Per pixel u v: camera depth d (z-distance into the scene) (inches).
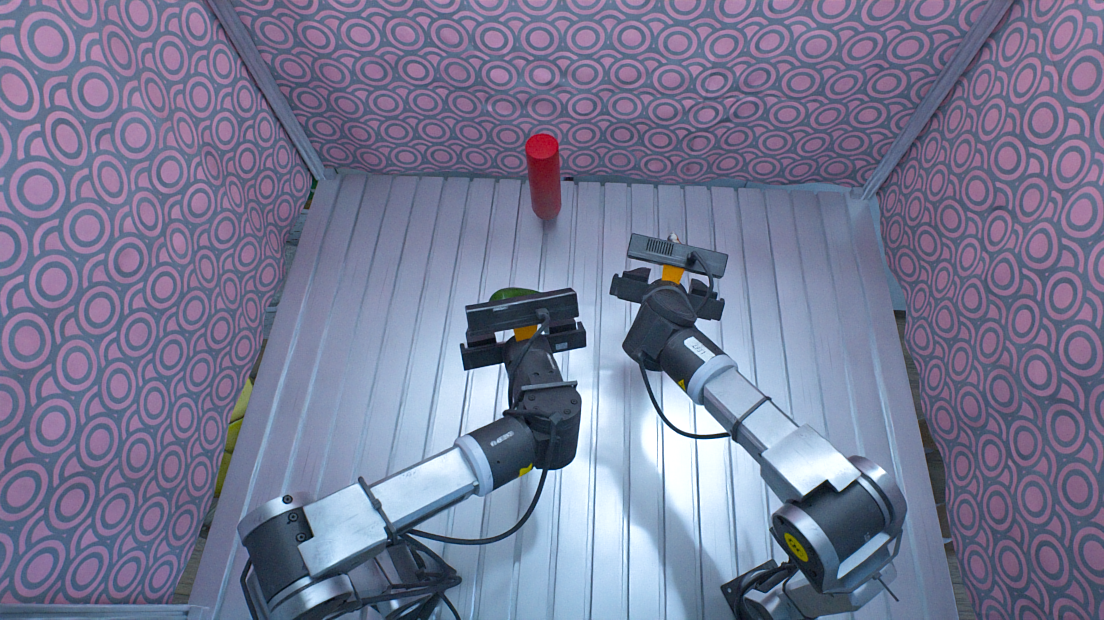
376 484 19.11
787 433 19.93
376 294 41.01
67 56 23.66
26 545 22.98
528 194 44.91
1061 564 25.17
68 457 24.53
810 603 22.32
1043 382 26.89
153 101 28.66
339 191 45.89
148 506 29.51
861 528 17.95
